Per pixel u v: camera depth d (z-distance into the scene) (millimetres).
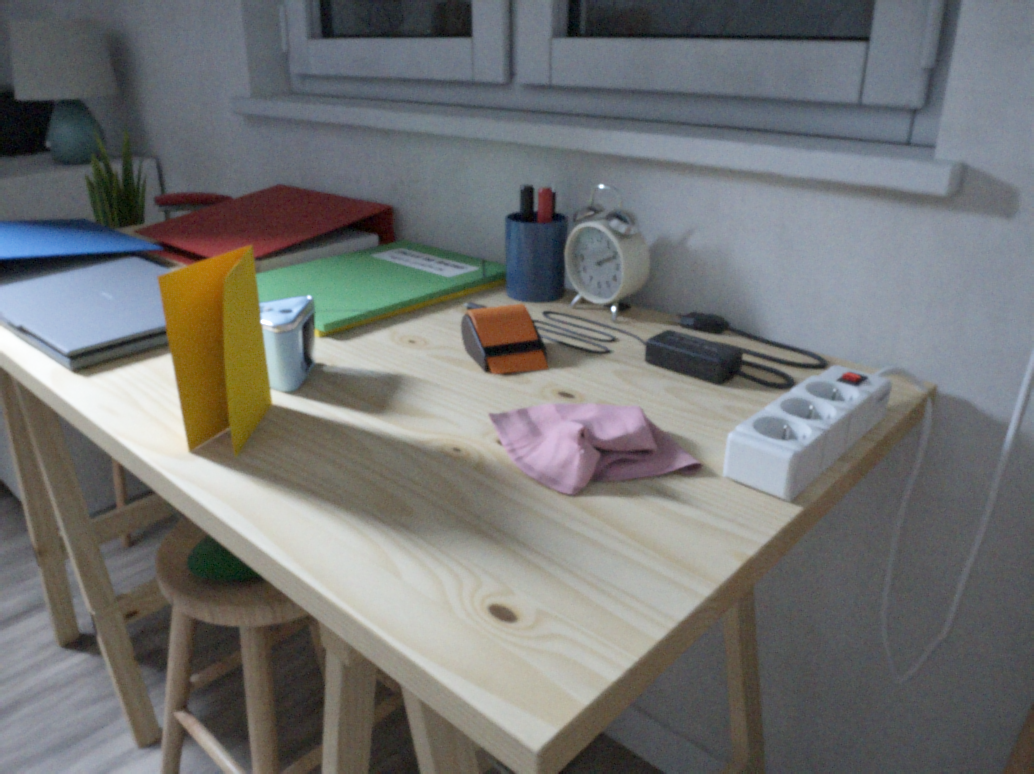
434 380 788
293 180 1469
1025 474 761
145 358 843
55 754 1262
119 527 1471
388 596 485
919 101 786
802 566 967
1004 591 807
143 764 1248
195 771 1238
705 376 779
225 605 921
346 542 537
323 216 1243
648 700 1227
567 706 405
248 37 1449
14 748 1270
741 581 515
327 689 676
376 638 457
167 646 1497
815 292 855
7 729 1306
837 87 835
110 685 1403
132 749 1275
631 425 647
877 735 962
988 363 756
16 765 1240
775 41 866
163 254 1234
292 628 1272
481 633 455
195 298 631
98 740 1290
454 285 1022
